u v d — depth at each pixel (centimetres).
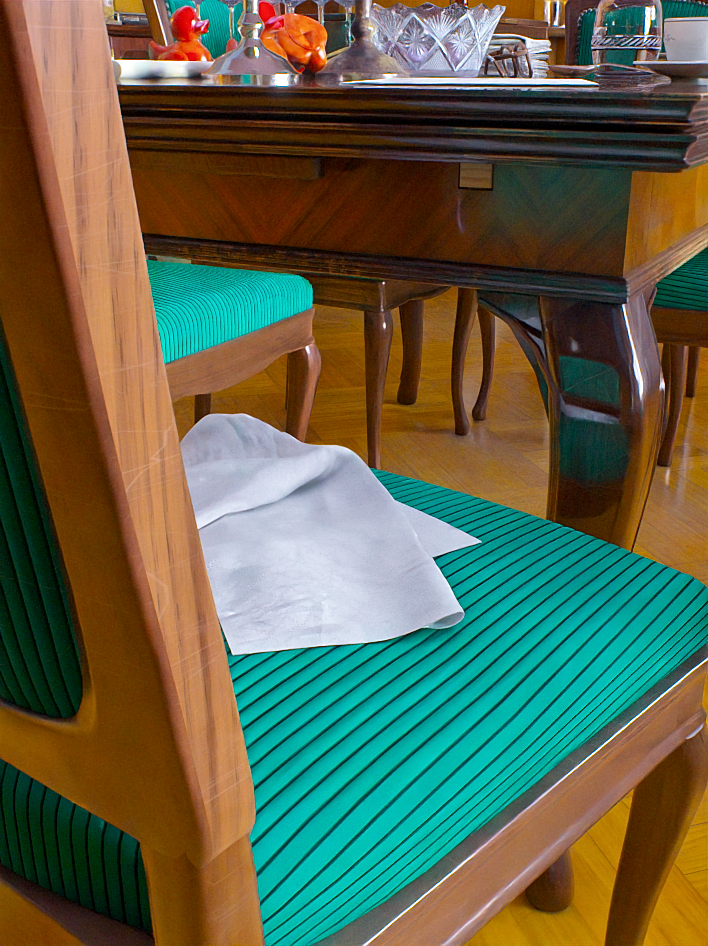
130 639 32.2
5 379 29.9
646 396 82.6
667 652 66.5
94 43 25.0
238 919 38.5
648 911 77.1
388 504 71.2
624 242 81.1
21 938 50.8
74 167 25.6
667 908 106.1
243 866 37.9
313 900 45.9
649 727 66.5
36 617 34.5
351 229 91.6
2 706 38.9
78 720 36.1
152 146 93.1
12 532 32.9
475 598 62.7
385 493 72.7
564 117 75.3
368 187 89.6
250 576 60.6
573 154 76.1
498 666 57.9
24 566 33.5
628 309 83.4
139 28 342.7
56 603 33.6
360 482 74.2
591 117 74.5
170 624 32.1
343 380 282.1
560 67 141.2
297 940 46.0
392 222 89.6
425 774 50.8
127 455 29.4
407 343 253.6
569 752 59.5
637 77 153.8
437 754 51.8
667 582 68.1
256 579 60.3
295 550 63.6
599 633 62.3
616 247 81.5
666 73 119.4
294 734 50.4
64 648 34.5
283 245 95.3
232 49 132.3
